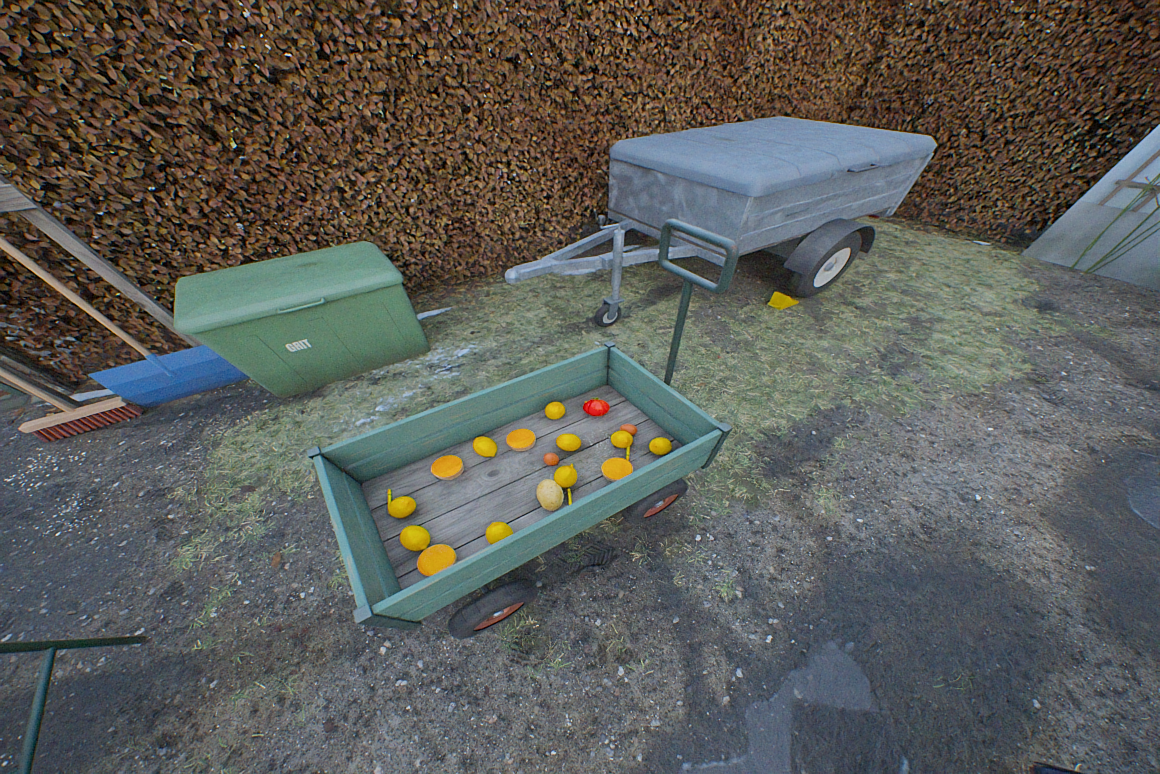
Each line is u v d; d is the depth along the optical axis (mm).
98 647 1090
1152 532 1269
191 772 901
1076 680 992
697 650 1056
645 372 1151
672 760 899
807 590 1161
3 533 1349
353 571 743
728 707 967
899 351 1985
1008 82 2452
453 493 1093
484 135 2000
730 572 1204
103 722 970
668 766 892
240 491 1454
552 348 2063
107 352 1898
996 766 881
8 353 1682
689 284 822
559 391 1289
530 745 923
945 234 3038
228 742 938
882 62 2855
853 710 957
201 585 1208
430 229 2241
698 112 2573
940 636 1068
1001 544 1250
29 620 1144
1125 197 2293
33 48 1219
